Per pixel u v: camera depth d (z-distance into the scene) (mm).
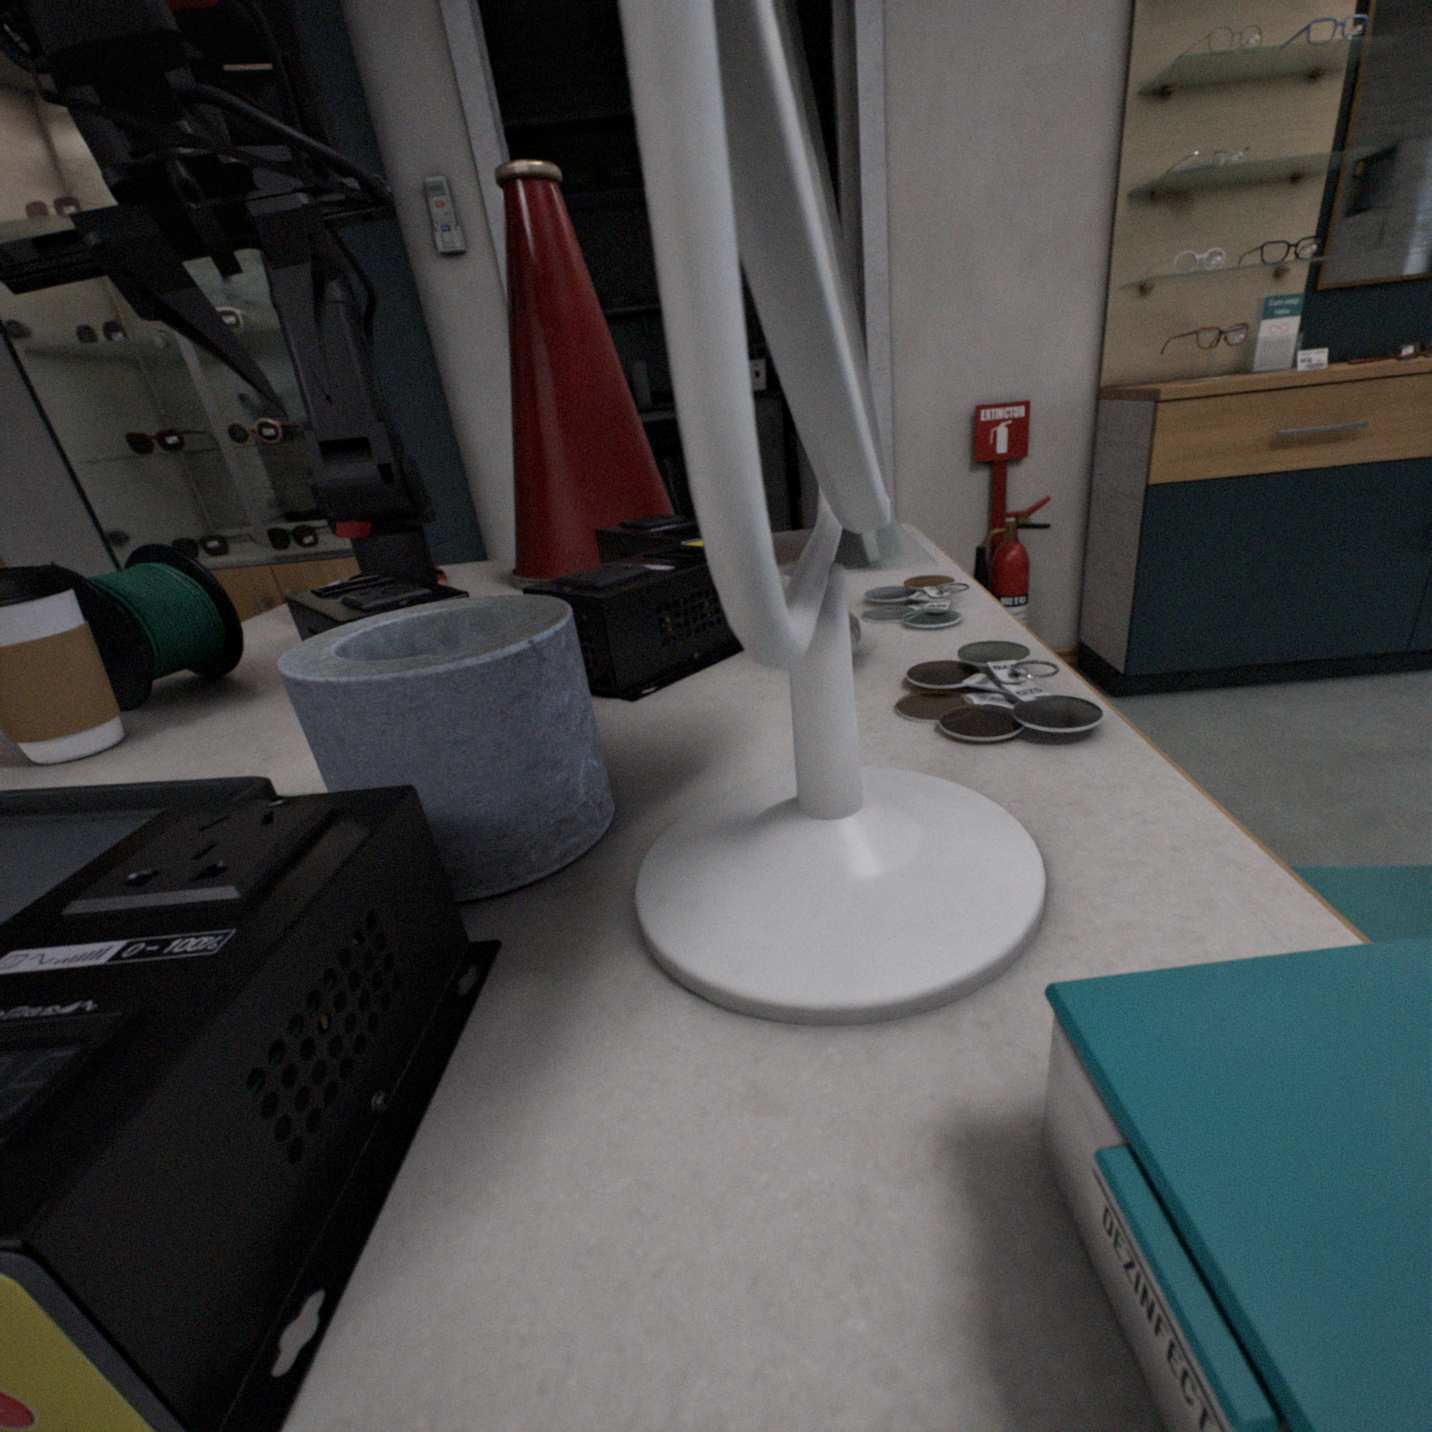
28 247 329
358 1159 178
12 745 472
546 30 3704
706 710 416
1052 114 1803
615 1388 133
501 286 1952
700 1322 141
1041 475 2163
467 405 2075
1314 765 1707
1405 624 1991
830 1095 183
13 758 451
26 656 405
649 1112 184
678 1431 127
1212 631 1997
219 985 147
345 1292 152
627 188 4016
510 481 2164
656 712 420
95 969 156
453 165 1841
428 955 220
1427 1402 85
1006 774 319
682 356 92
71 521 2209
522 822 266
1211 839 263
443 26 1729
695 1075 192
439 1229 162
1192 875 246
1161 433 1781
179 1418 126
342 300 583
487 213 1873
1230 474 1822
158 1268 124
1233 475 1823
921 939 214
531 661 254
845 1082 186
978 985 209
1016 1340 134
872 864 235
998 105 1795
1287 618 1982
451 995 226
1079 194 1871
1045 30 1736
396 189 1861
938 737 357
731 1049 199
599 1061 199
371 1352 142
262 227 342
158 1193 125
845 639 222
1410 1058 125
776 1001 203
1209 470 1818
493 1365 138
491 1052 206
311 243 370
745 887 237
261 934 161
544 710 263
